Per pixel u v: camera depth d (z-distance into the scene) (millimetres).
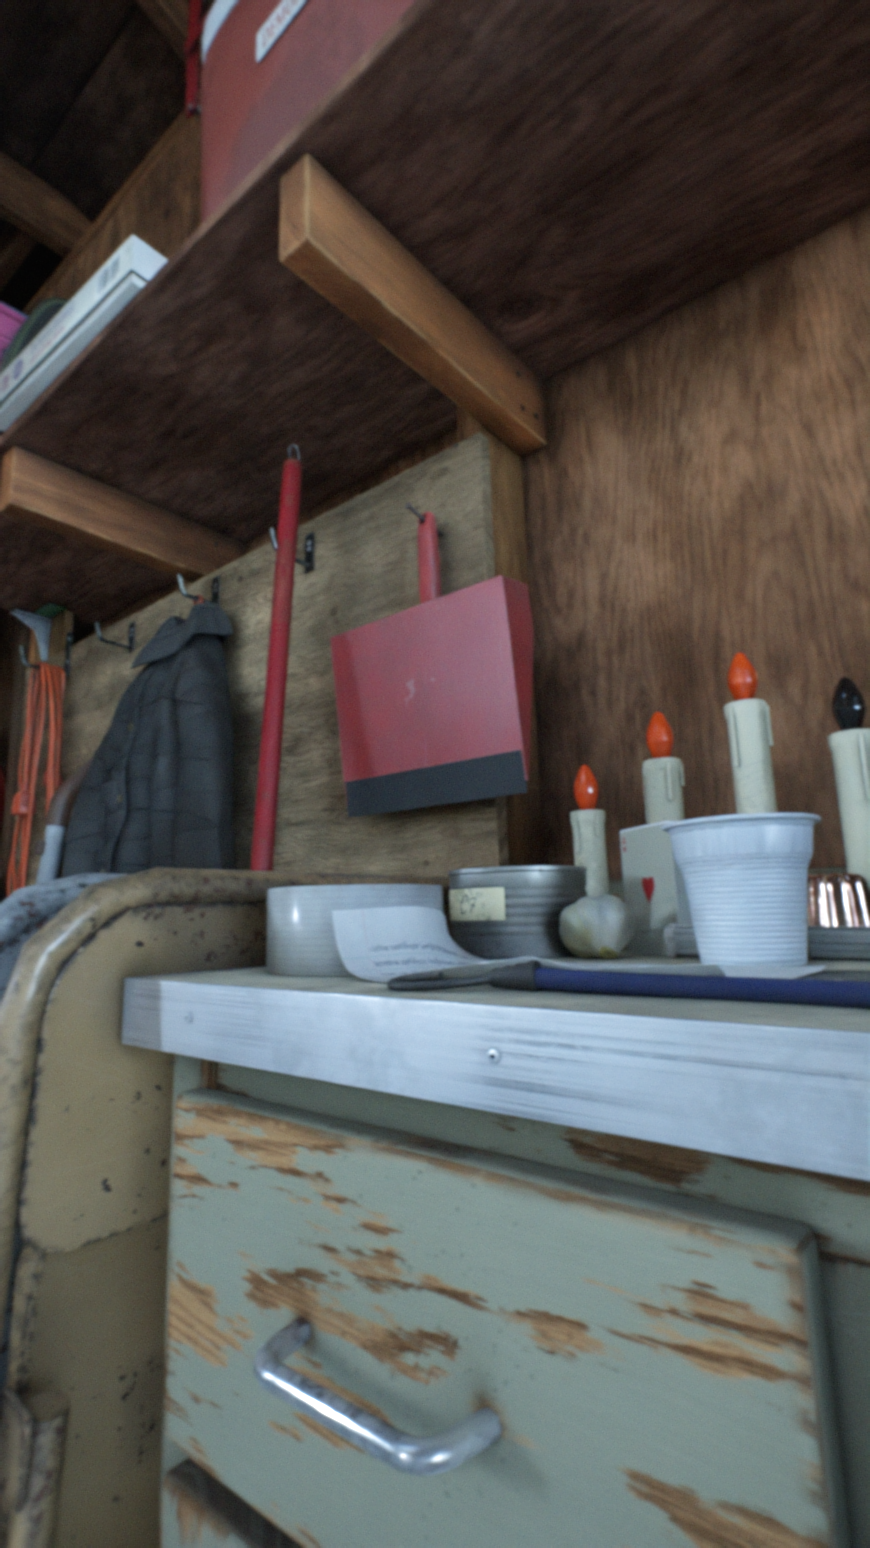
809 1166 188
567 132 643
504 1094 247
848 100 623
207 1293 338
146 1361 443
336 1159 297
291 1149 314
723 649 757
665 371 839
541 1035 241
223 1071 381
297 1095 344
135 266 803
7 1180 365
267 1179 321
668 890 502
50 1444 355
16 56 1608
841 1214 202
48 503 1069
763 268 780
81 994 396
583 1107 228
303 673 1018
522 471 953
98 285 844
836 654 689
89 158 1764
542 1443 227
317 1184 302
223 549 1297
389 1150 281
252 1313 317
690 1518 198
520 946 500
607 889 628
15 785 1657
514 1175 247
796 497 729
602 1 551
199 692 988
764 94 616
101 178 1799
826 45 582
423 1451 223
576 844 634
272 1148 322
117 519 1149
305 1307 298
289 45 702
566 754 860
